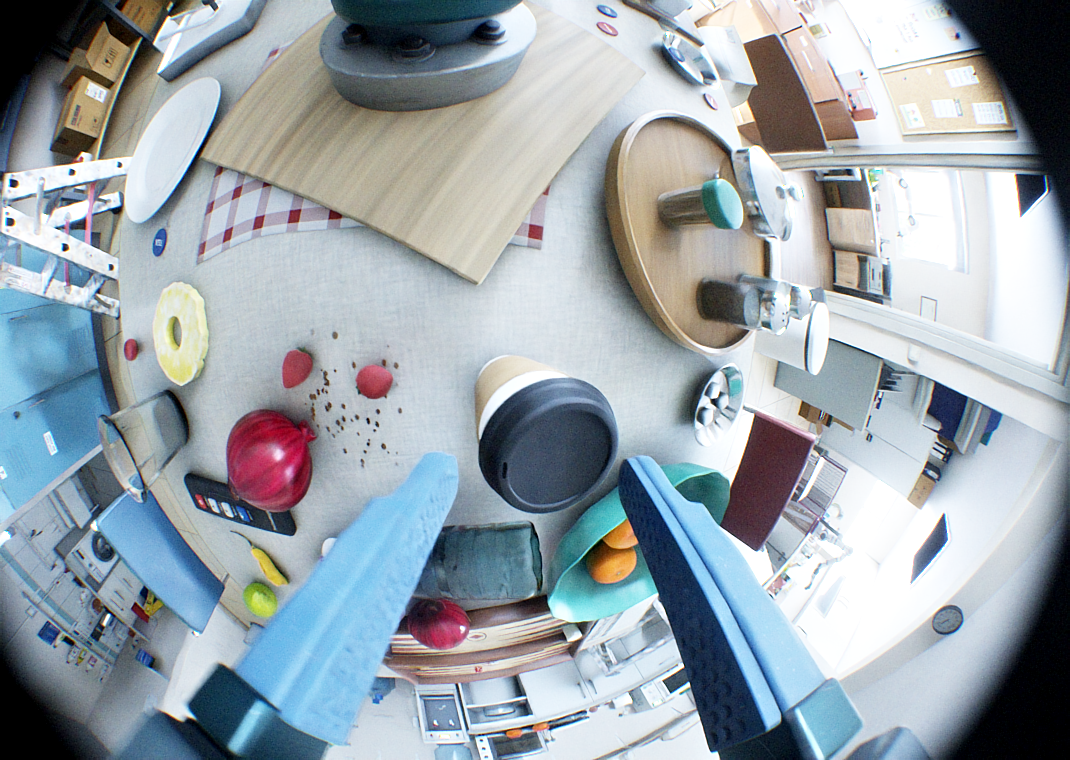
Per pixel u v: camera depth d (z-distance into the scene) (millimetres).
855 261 1162
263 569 200
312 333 171
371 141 124
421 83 91
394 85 87
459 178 150
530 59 117
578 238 196
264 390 171
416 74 81
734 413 283
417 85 92
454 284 187
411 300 184
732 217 123
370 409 200
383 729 807
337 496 214
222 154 79
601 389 241
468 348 204
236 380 160
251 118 76
